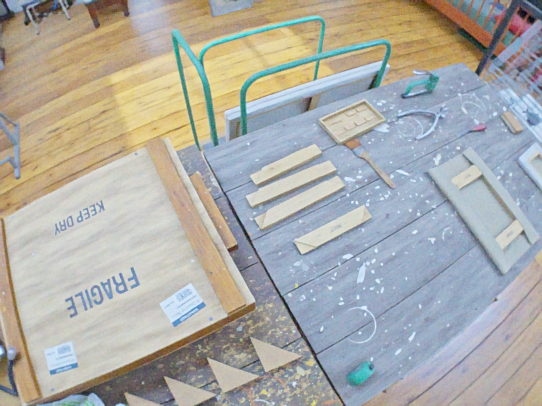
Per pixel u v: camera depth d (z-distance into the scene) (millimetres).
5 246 694
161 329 633
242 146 1112
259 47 2656
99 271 687
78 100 2356
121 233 734
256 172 1052
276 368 707
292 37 2744
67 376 566
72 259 697
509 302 1616
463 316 834
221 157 1088
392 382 754
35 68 2621
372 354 793
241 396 673
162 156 819
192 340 694
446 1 2710
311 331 825
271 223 954
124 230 738
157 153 823
